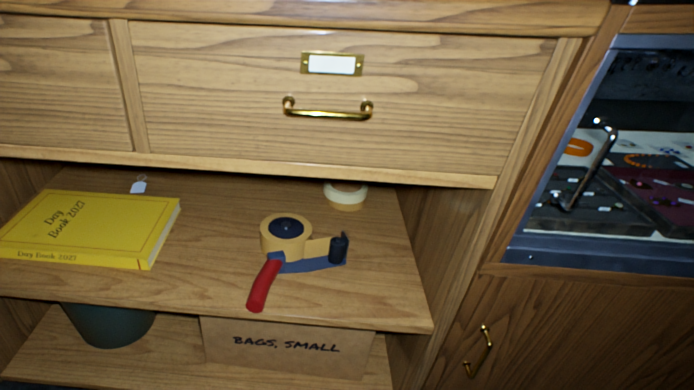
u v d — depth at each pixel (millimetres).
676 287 563
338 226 904
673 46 388
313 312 696
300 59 423
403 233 889
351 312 698
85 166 1104
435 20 374
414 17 374
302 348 873
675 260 536
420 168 488
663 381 697
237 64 432
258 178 1072
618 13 374
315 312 696
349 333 822
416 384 772
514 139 455
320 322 692
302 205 971
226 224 899
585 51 395
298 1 375
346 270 786
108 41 431
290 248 774
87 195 928
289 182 1059
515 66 408
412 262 810
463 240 585
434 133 459
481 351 696
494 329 658
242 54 426
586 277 567
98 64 446
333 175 514
